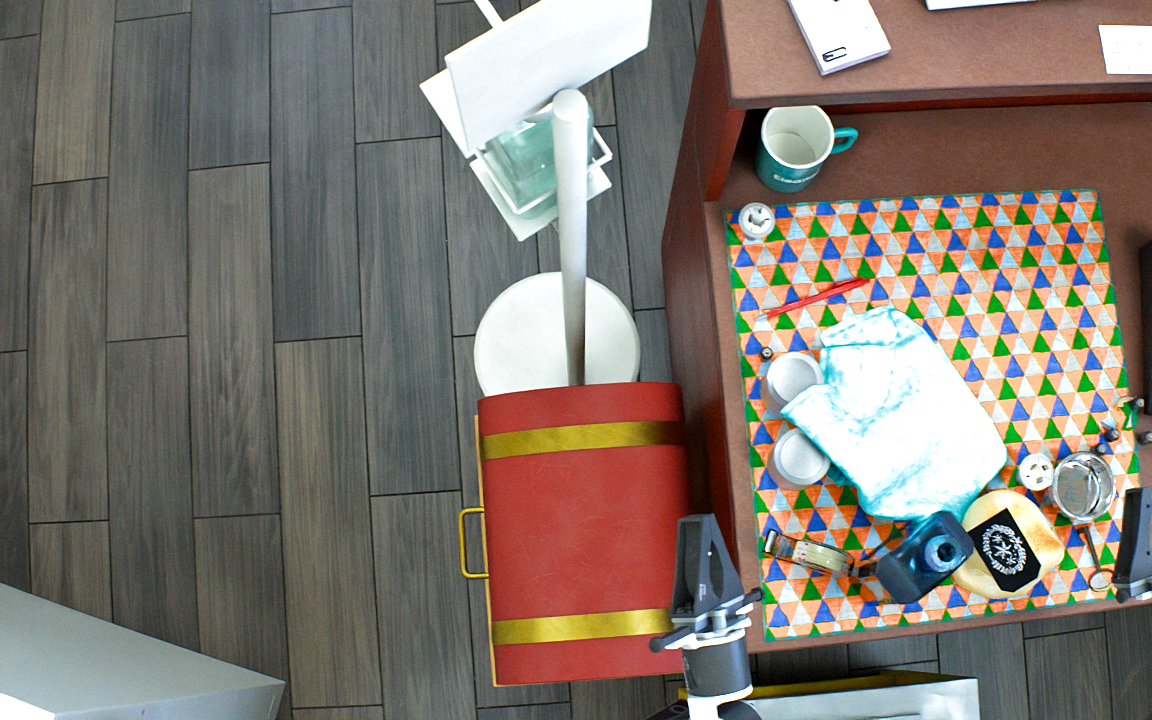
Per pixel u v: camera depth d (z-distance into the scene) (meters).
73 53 2.394
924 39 1.238
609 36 1.022
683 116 2.347
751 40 1.239
